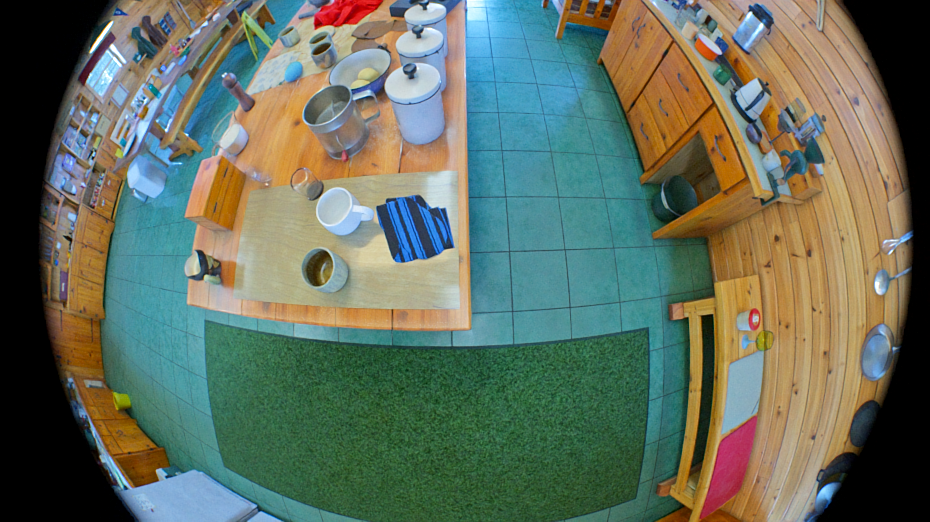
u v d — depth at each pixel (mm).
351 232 573
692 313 1239
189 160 1689
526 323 1398
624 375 1310
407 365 1321
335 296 535
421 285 546
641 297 1437
